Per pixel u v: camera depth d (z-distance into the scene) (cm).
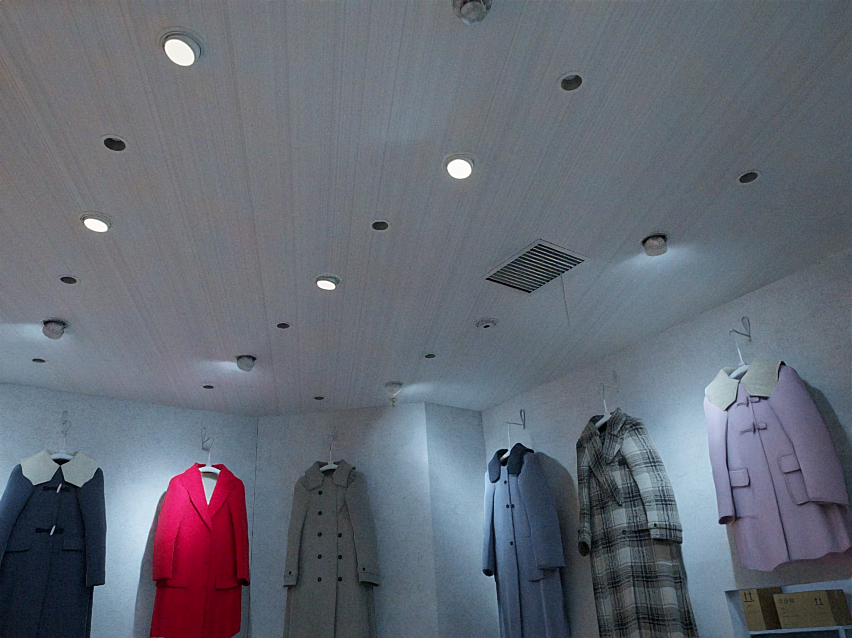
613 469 347.0
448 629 393.6
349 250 273.4
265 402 431.8
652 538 316.8
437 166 228.6
